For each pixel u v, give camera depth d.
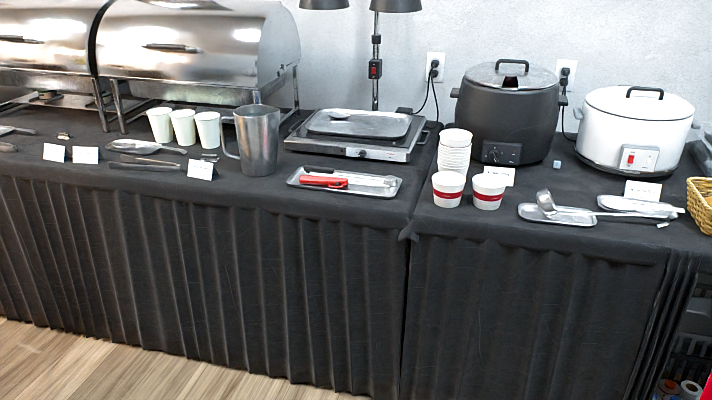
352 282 1.620
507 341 1.557
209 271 1.771
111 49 1.831
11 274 2.066
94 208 1.791
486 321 1.553
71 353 2.031
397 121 1.961
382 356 1.724
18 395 1.853
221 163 1.769
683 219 1.425
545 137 1.673
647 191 1.511
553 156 1.805
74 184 1.756
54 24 1.894
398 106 2.180
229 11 1.771
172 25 1.784
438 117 2.060
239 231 1.649
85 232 1.851
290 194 1.571
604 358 1.489
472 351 1.606
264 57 1.753
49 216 1.862
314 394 1.850
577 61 1.915
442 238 1.471
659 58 1.843
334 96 2.237
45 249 1.941
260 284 1.732
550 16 1.876
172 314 1.916
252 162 1.647
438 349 1.646
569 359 1.537
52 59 1.904
